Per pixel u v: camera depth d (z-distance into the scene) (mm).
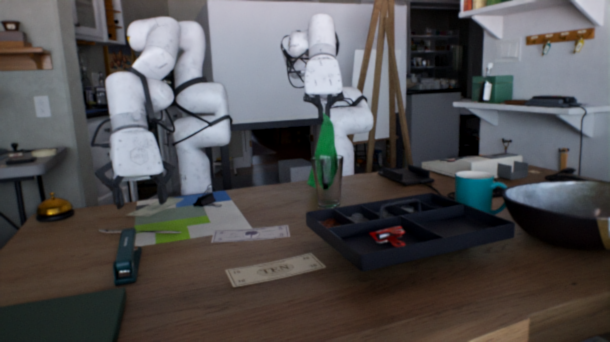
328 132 1084
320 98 1148
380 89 2627
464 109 4769
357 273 678
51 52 2298
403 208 864
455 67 9144
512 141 2116
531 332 549
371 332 519
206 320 558
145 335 528
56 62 2315
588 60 1700
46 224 978
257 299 608
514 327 307
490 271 667
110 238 874
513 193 846
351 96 1509
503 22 2088
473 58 6852
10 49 2073
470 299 586
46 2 2249
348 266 705
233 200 1125
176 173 3814
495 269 673
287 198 1125
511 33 2049
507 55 2069
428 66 9234
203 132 1256
